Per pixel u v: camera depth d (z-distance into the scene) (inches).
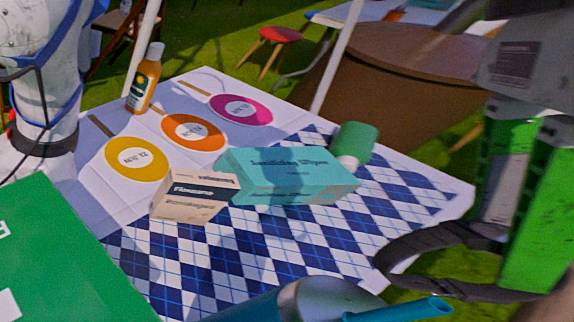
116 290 10.46
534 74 5.44
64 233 12.22
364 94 32.87
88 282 10.70
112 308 10.04
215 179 15.51
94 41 92.51
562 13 4.97
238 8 122.75
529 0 5.11
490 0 5.70
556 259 5.80
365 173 20.61
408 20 56.44
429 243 7.24
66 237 12.08
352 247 16.83
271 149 19.55
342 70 34.27
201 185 15.36
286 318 7.82
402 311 6.17
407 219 17.90
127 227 18.59
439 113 30.32
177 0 134.03
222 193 15.52
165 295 15.53
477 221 7.18
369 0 64.96
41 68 11.41
